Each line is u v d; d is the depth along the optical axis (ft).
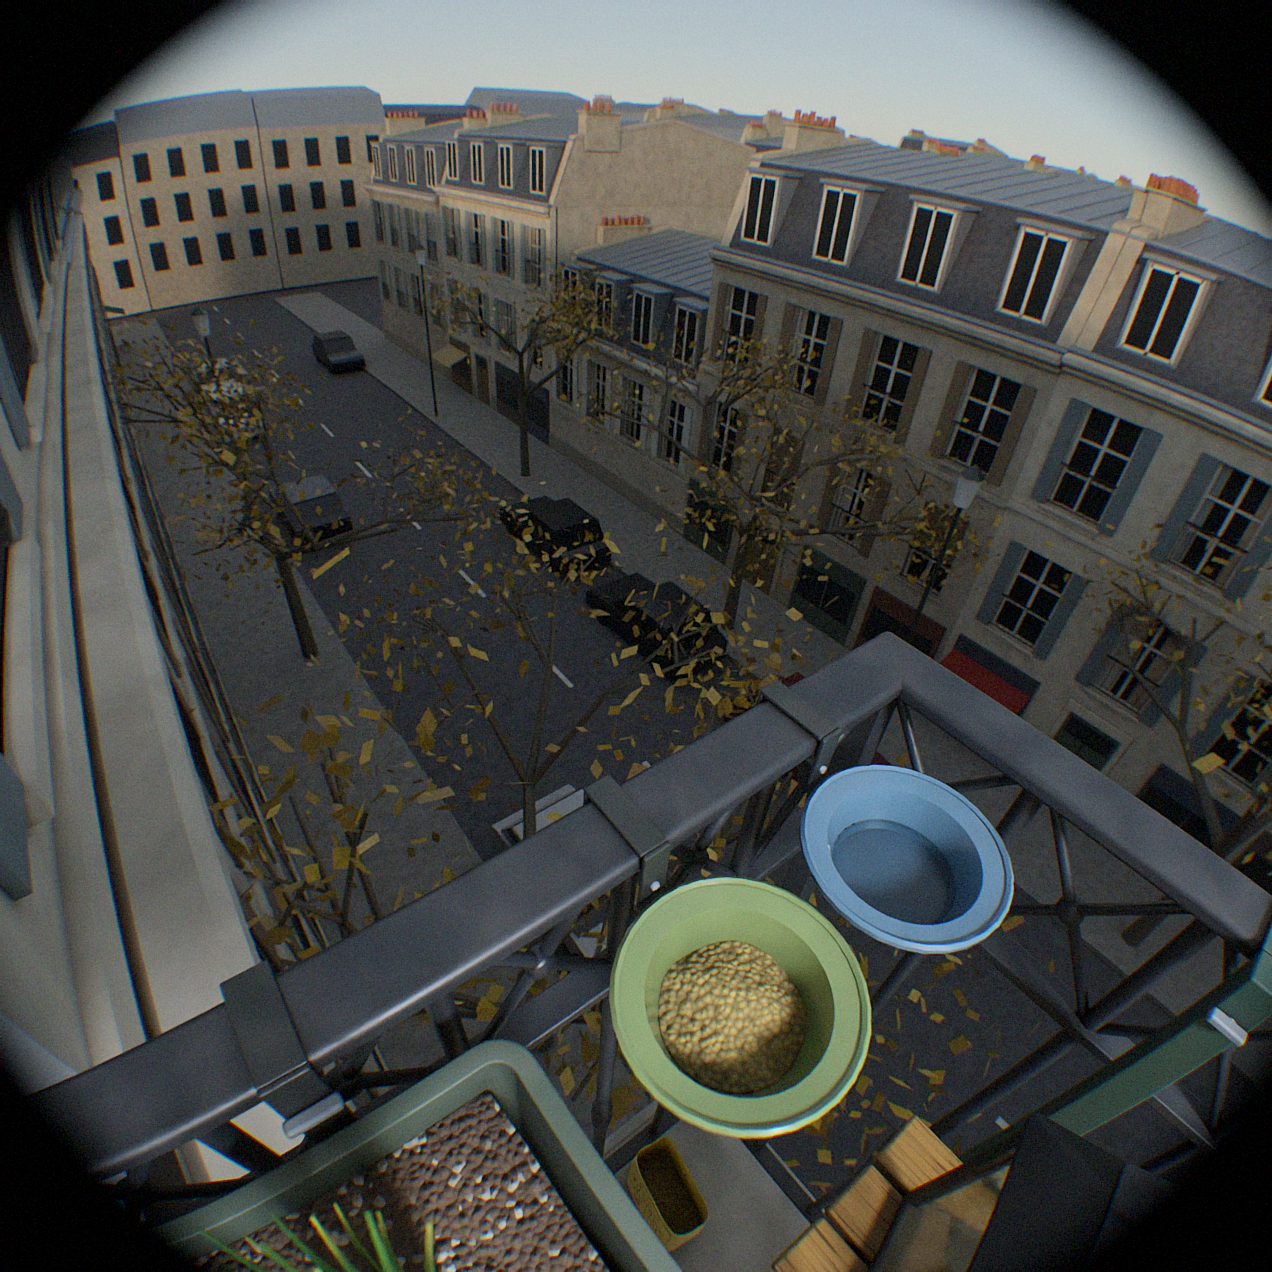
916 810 1.254
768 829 1.519
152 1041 0.721
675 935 1.022
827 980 0.965
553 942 1.101
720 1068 0.910
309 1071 0.716
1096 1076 1.185
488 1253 0.769
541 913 0.909
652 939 0.995
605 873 0.964
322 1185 0.790
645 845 0.989
